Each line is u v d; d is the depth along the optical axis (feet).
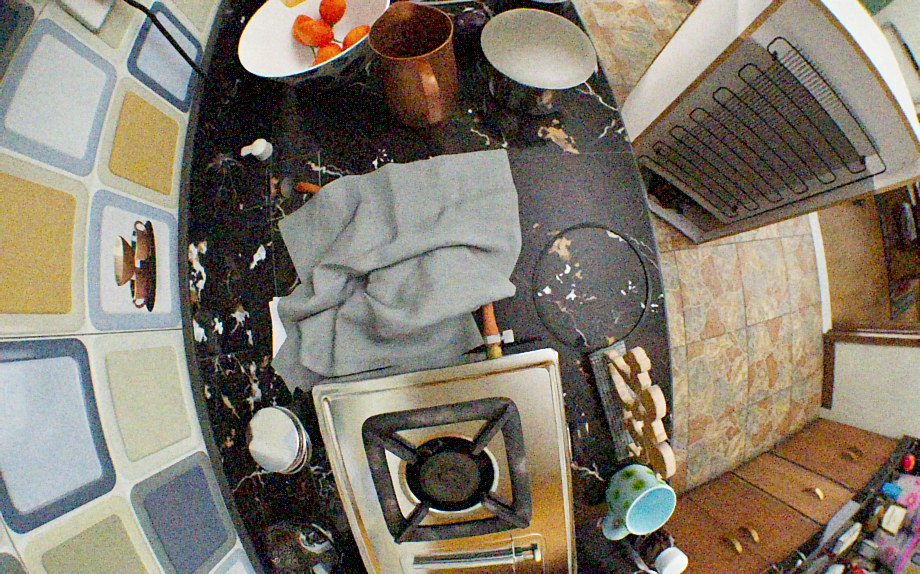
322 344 1.465
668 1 4.305
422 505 1.250
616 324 1.595
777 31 1.029
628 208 1.614
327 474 1.579
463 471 1.232
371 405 1.262
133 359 0.833
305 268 1.608
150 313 0.953
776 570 1.646
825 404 3.865
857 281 4.074
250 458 1.347
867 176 1.210
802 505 2.330
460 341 1.591
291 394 1.595
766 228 4.131
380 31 1.157
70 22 0.323
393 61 1.102
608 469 1.568
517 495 1.215
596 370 1.558
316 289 1.381
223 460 1.148
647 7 4.292
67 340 0.547
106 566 0.400
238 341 1.478
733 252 4.124
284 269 1.617
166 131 1.025
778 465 3.421
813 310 4.072
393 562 1.235
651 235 1.608
